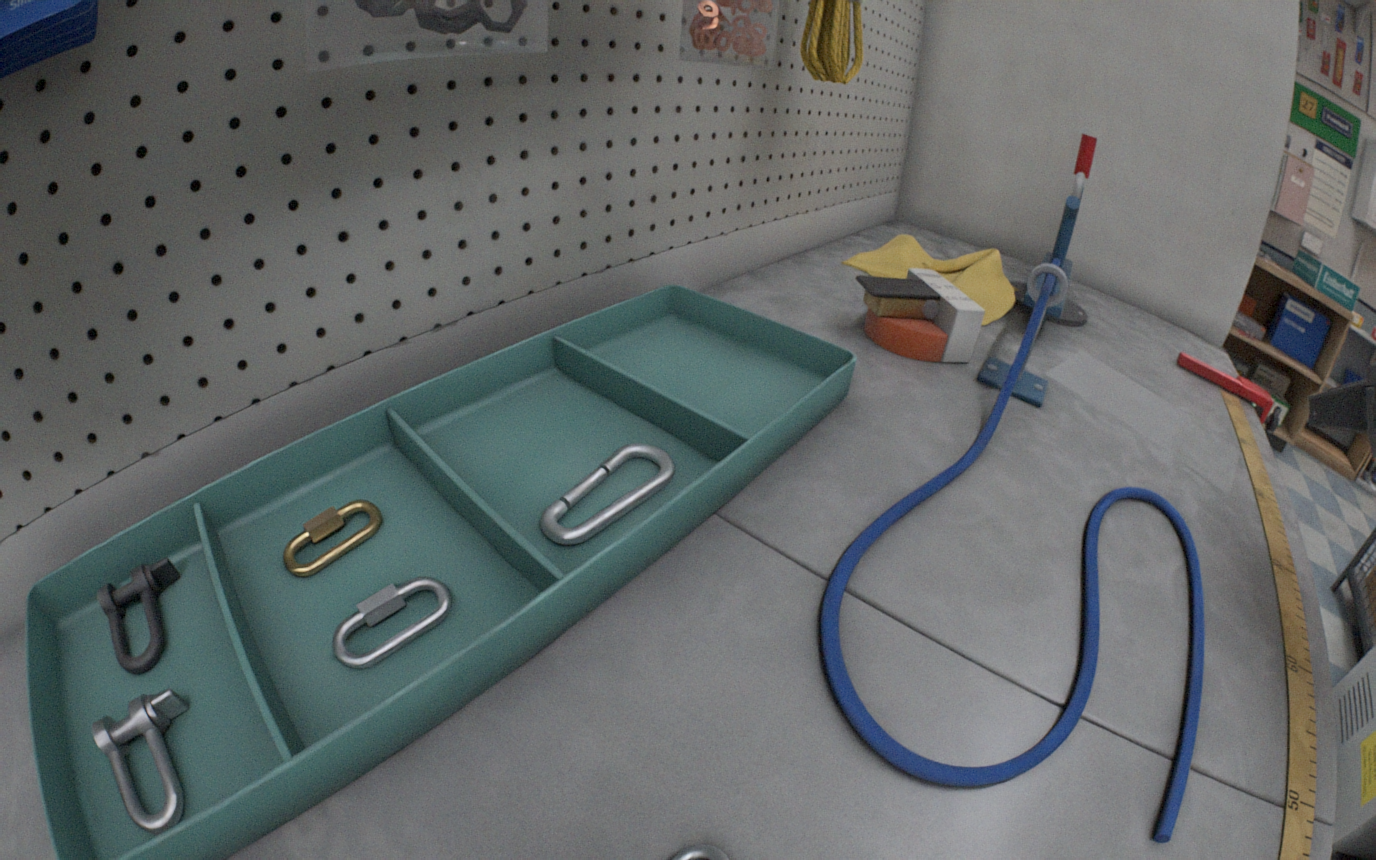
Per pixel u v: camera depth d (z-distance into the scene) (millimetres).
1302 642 161
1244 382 427
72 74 99
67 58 93
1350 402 157
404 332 309
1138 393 415
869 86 641
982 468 315
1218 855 88
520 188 332
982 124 725
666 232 461
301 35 184
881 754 164
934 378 409
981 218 794
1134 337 540
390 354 306
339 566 217
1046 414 373
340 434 264
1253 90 394
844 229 746
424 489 267
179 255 183
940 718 178
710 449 304
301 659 172
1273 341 1751
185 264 187
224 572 186
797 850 137
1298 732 116
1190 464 321
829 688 193
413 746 157
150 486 200
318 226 239
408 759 152
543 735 170
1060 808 135
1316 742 105
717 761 166
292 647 176
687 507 245
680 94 401
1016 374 352
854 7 409
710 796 155
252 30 163
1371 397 128
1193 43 433
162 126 150
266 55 176
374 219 264
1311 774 91
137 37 118
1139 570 235
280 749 120
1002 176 740
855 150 679
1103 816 126
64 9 54
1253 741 127
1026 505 285
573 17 298
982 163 753
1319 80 1133
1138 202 604
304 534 219
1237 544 242
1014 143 704
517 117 305
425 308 314
